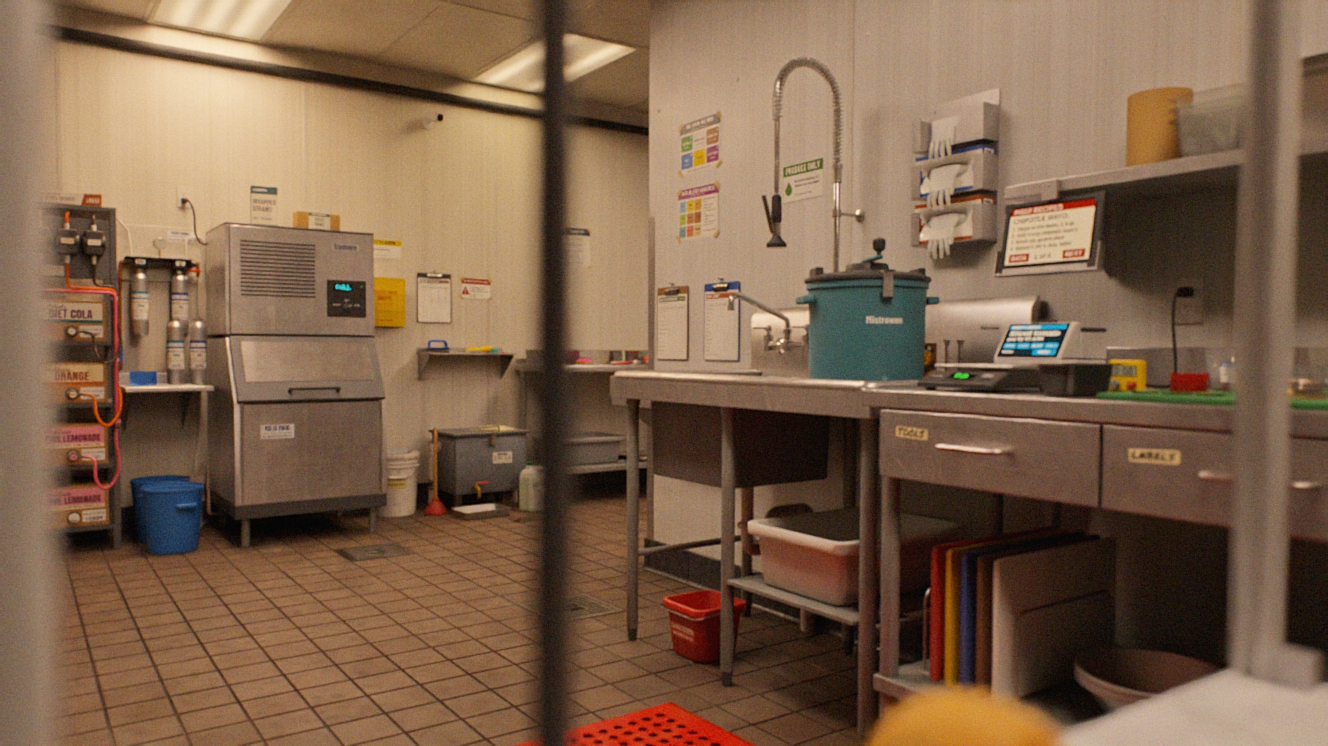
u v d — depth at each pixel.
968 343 2.739
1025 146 2.644
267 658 3.000
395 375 5.845
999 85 2.710
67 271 4.418
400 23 5.009
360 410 4.927
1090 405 1.684
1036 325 2.274
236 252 4.732
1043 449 1.764
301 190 5.489
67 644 3.137
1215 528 2.243
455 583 3.964
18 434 0.294
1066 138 2.542
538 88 0.377
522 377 6.262
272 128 5.388
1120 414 1.639
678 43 3.998
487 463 5.692
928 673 2.143
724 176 3.754
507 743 2.360
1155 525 2.360
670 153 4.057
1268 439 0.783
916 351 2.504
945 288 2.876
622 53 5.486
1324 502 1.390
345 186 5.634
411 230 5.876
